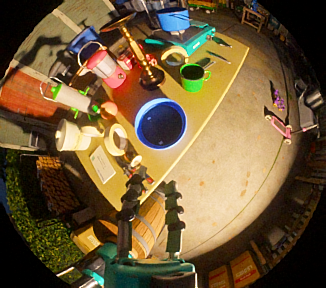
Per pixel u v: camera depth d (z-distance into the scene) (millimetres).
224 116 968
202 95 345
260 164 795
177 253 71
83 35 603
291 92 601
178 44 316
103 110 369
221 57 335
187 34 310
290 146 634
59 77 813
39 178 879
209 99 337
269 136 784
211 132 991
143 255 303
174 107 356
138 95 411
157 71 347
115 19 124
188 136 344
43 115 1168
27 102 653
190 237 887
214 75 339
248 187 807
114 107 378
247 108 897
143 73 358
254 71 869
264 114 821
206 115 335
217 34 348
